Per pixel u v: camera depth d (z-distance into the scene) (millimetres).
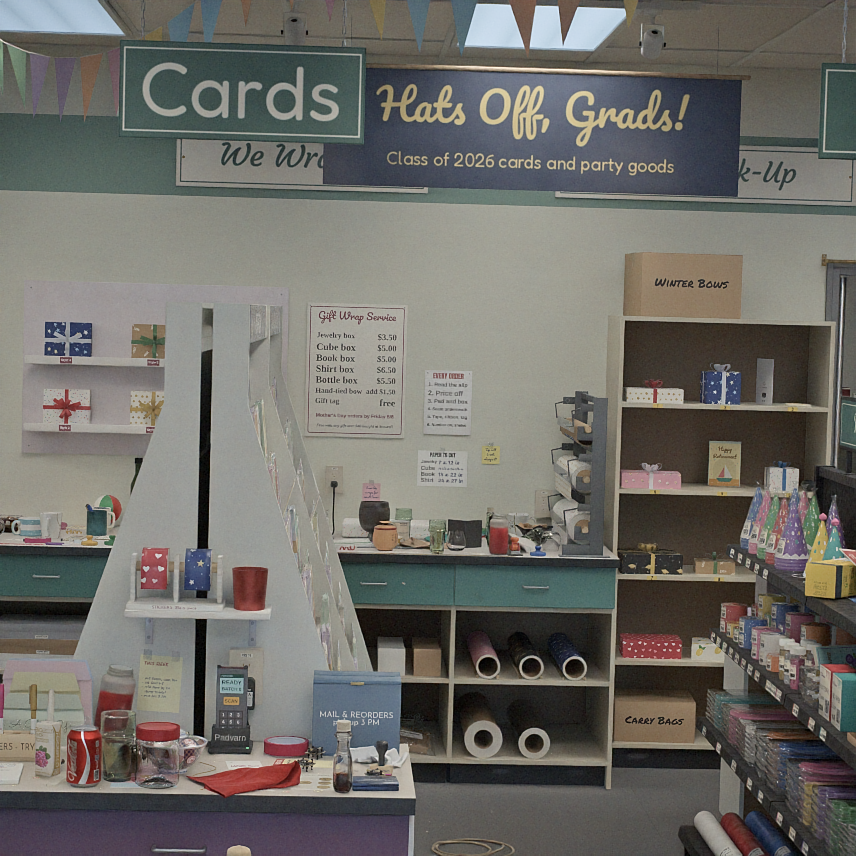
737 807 7097
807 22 7352
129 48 5586
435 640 8410
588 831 7470
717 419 8827
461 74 7468
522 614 8840
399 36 8097
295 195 8712
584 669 8155
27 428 8625
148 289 8698
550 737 8581
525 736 8159
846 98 5671
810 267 8816
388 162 7475
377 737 4317
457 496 8811
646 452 8823
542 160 7497
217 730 4318
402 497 8802
